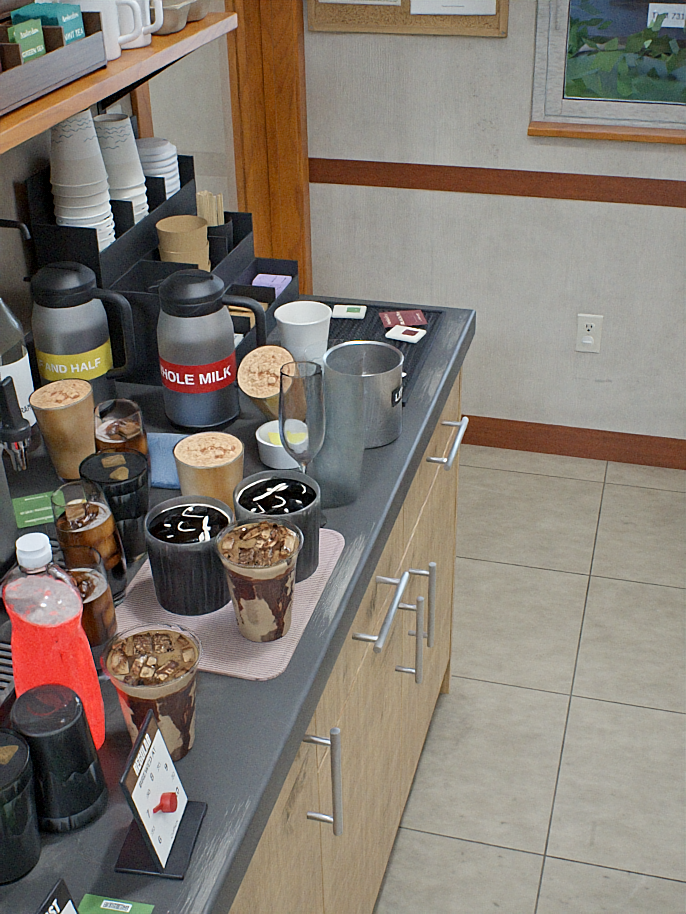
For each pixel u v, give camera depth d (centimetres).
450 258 321.0
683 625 272.9
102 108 199.7
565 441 339.4
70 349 169.5
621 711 248.4
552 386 332.0
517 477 332.0
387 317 204.2
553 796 228.1
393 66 298.6
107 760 114.9
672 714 247.1
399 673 190.2
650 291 309.9
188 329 163.5
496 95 295.1
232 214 210.5
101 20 152.4
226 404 171.2
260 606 126.1
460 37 290.3
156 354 182.8
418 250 322.4
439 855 216.3
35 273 172.0
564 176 300.4
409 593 190.1
